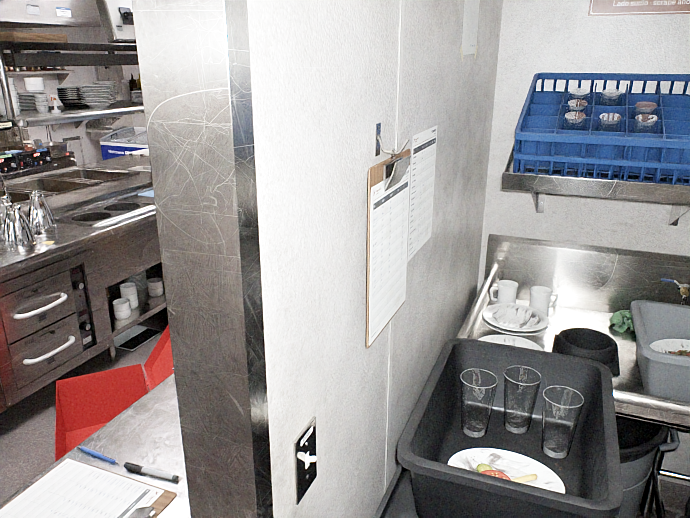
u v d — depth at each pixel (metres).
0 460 2.694
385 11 0.943
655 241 2.116
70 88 3.968
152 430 1.452
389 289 1.068
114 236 3.344
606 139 1.553
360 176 0.936
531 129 1.718
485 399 1.501
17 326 2.808
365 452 1.176
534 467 1.237
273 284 0.703
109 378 2.899
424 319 1.535
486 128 2.087
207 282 0.644
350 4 0.807
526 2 2.028
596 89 2.031
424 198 1.352
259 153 0.631
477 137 1.933
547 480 1.203
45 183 4.303
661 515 2.051
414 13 1.092
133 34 4.240
